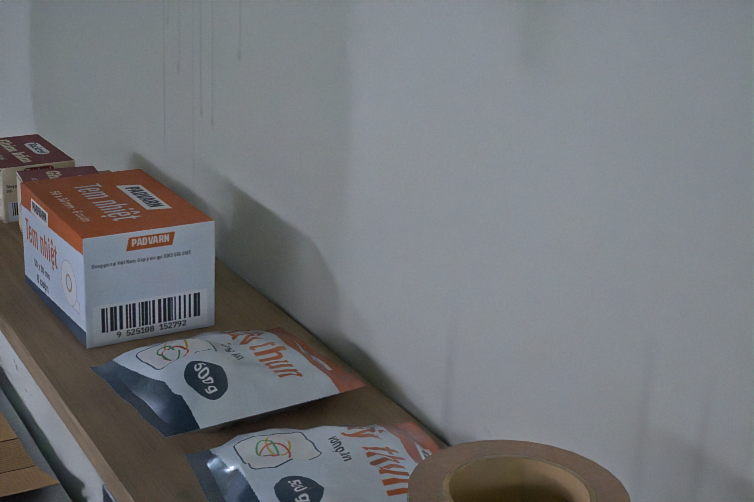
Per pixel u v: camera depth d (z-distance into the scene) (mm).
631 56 788
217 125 1395
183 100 1476
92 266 1163
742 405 744
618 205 818
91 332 1183
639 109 788
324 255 1204
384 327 1118
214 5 1358
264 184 1305
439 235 1016
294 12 1192
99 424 1048
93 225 1184
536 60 874
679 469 800
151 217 1213
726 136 727
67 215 1208
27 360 1175
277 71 1242
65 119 1922
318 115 1176
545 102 871
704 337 764
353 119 1118
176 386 1036
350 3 1095
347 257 1163
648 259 799
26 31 2054
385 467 917
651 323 805
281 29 1222
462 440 1026
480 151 949
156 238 1188
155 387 1047
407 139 1041
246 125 1325
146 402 1047
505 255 938
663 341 797
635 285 814
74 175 1470
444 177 998
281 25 1220
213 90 1392
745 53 706
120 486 959
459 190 982
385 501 888
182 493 951
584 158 842
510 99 907
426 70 1001
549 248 889
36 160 1526
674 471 804
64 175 1468
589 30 821
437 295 1031
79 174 1474
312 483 896
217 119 1393
